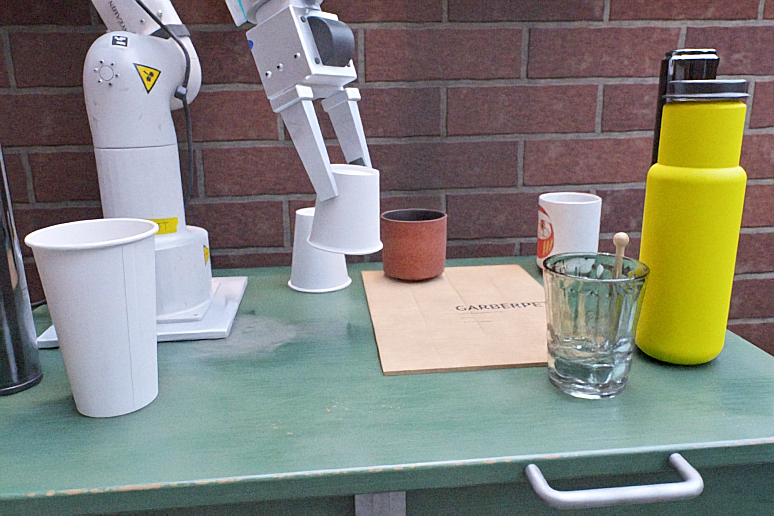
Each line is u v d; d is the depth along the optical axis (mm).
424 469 400
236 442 429
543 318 635
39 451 422
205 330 602
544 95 862
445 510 433
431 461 403
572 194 811
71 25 780
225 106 824
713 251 492
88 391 457
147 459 411
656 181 506
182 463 405
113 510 385
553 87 861
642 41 856
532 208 904
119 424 454
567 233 755
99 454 417
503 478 407
